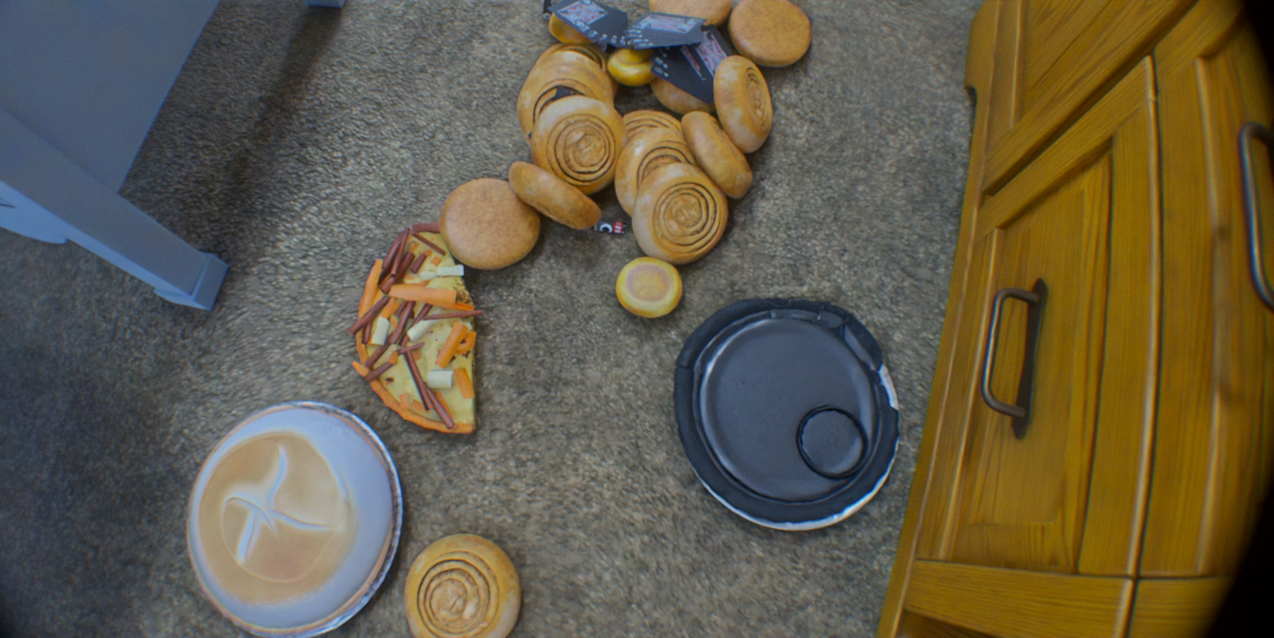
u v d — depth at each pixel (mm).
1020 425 424
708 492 643
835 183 773
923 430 612
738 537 627
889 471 647
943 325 650
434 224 717
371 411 678
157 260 620
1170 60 361
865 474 619
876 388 651
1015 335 478
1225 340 265
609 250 744
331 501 578
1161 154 353
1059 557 344
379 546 589
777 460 628
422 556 600
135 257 588
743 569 616
